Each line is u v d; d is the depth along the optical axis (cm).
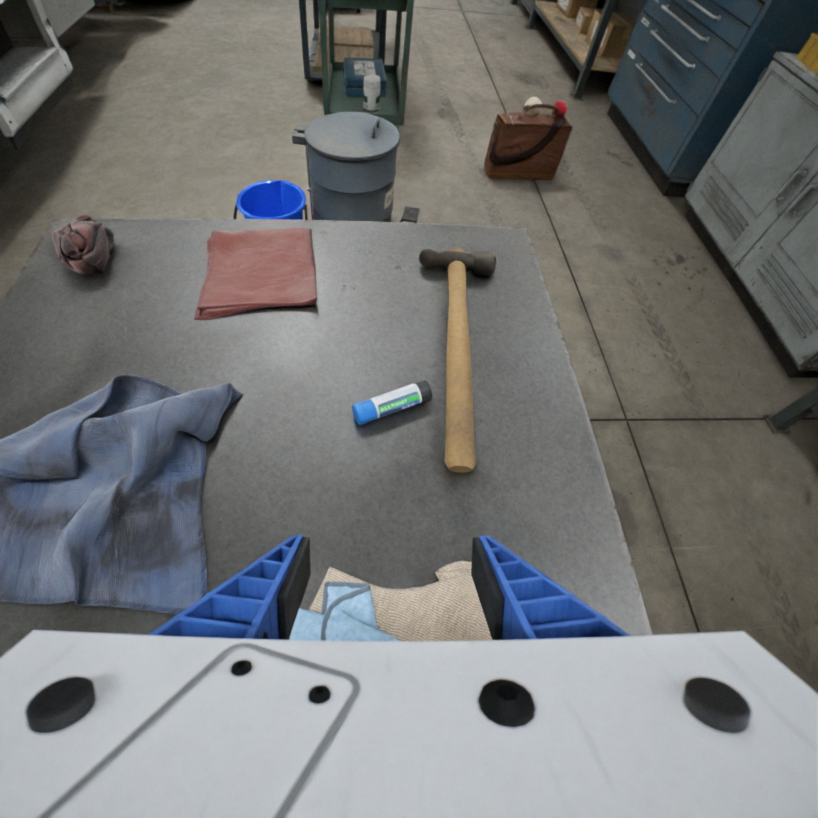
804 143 162.9
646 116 251.6
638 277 205.0
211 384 54.6
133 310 60.3
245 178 225.1
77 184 214.4
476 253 67.2
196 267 65.7
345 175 162.7
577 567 45.7
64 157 227.0
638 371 173.2
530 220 222.3
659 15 236.0
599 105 309.5
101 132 242.9
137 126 248.5
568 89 320.7
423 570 44.6
